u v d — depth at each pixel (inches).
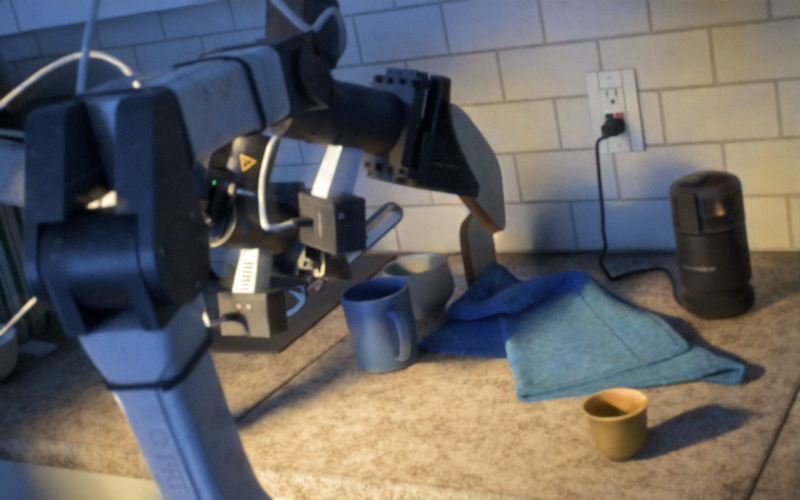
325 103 34.86
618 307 53.80
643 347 49.27
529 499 40.21
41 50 80.10
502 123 63.82
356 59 67.20
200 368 27.61
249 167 43.59
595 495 39.50
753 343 48.67
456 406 48.34
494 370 51.12
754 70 55.83
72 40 78.26
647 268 59.19
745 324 50.69
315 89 34.23
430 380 51.42
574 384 47.51
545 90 61.80
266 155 39.87
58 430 54.11
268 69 32.00
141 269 24.83
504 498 40.73
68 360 63.35
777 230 58.05
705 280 50.98
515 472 42.07
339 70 68.08
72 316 26.04
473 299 58.22
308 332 60.31
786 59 54.89
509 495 40.67
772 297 52.99
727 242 50.31
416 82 37.87
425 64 64.98
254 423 50.61
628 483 39.84
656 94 58.75
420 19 64.13
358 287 54.62
